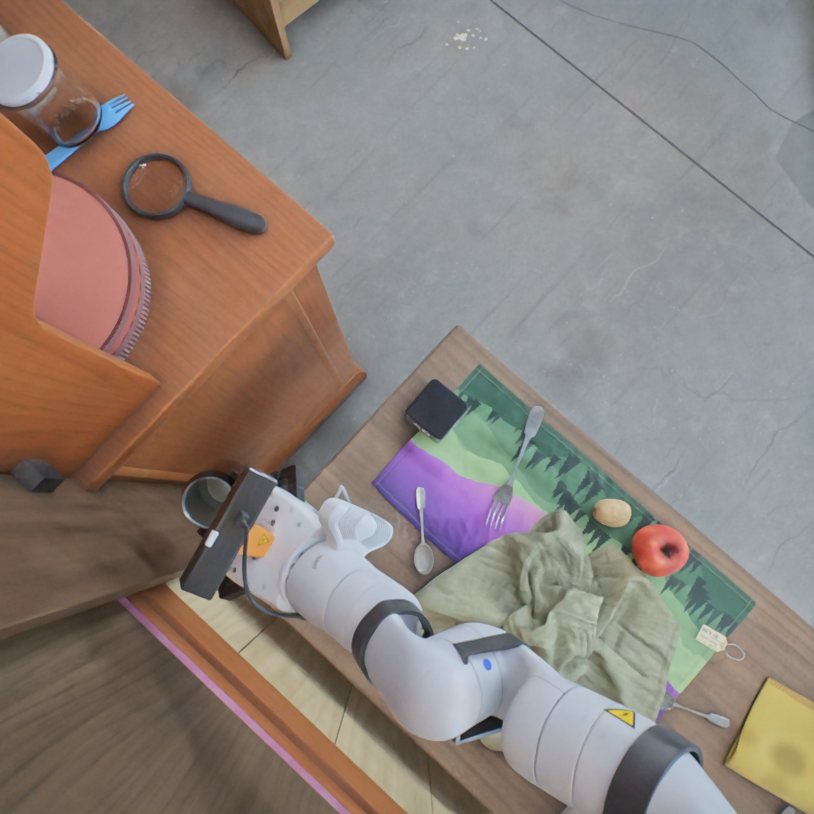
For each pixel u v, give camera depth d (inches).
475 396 37.26
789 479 65.44
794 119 69.99
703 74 70.70
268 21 67.24
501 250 68.57
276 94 70.90
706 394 66.55
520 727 16.00
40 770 16.69
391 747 36.90
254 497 22.64
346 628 20.42
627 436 66.11
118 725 20.66
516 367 67.07
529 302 67.87
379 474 36.76
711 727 35.03
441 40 71.47
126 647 25.08
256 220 30.50
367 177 69.67
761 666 35.38
